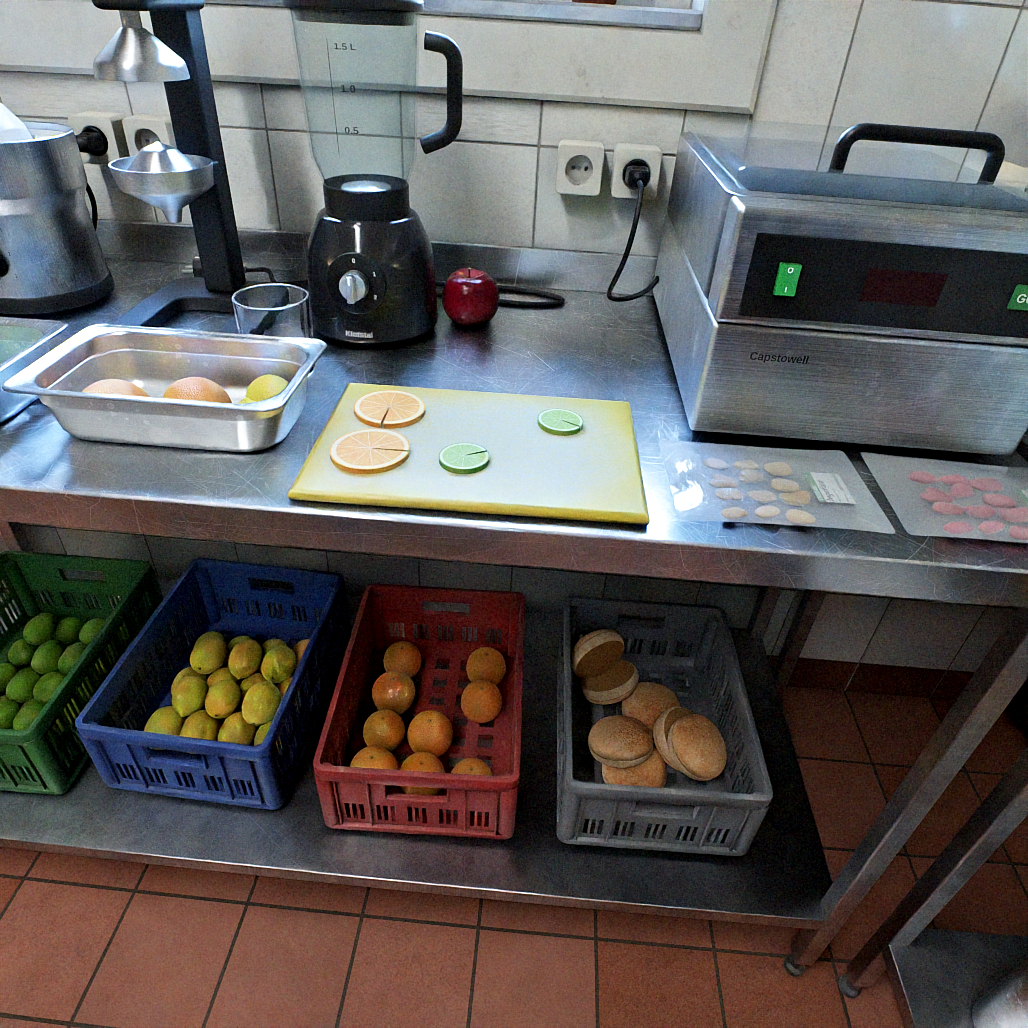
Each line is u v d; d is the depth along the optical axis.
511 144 1.002
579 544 0.606
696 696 1.334
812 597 1.389
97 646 1.169
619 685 1.256
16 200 0.826
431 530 0.609
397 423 0.704
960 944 1.002
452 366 0.858
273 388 0.714
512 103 0.970
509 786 1.000
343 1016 1.064
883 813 0.888
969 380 0.674
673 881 1.060
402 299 0.859
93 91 0.997
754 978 1.134
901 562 0.594
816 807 1.388
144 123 0.975
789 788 1.197
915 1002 0.940
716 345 0.672
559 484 0.639
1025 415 0.691
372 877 1.043
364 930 1.165
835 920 1.016
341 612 1.352
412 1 0.708
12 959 1.100
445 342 0.916
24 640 1.307
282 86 0.977
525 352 0.903
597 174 0.974
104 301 0.977
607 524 0.614
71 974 1.088
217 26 0.933
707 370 0.688
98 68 0.709
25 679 1.199
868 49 0.902
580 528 0.607
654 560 0.611
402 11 0.702
